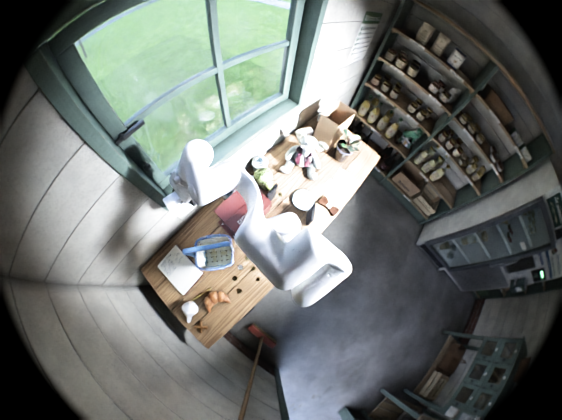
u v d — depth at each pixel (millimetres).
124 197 477
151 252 821
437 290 1805
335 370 1415
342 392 1306
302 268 342
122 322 531
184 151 375
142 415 206
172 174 497
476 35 504
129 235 601
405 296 1758
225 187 417
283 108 945
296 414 1170
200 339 734
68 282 363
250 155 1013
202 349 896
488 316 1310
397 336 1579
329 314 1641
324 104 1272
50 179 206
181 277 823
